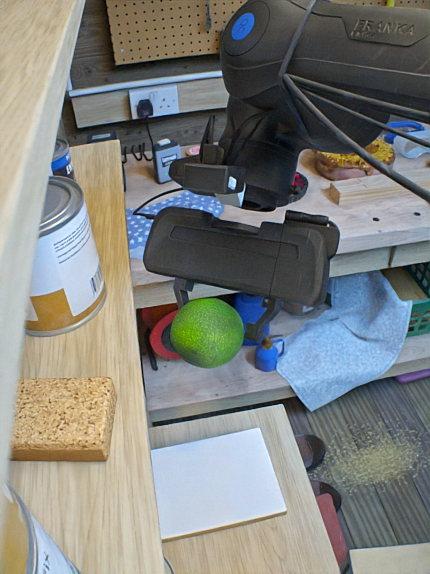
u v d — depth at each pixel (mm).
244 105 472
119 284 512
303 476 692
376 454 1657
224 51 371
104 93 1403
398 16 283
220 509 646
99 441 341
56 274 419
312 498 665
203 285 1249
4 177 109
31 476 352
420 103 278
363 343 1719
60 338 459
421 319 1665
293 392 1663
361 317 1753
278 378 1638
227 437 730
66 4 299
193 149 1519
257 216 1235
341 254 1258
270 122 465
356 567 726
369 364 1646
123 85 1380
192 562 610
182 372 1684
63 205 420
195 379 1658
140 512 328
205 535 637
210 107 1491
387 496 1538
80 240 425
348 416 1783
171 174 510
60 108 184
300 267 457
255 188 469
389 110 285
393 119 1678
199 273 500
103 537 316
